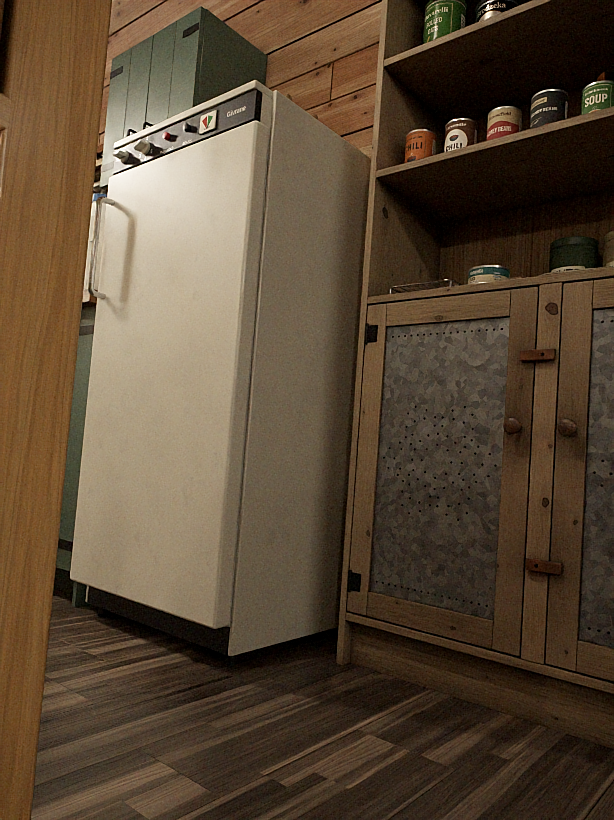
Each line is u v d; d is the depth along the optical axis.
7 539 0.268
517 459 1.241
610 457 1.140
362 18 2.075
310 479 1.561
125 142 1.725
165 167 1.596
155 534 1.477
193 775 0.919
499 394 1.285
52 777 0.885
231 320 1.384
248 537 1.397
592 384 1.172
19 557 0.272
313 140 1.551
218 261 1.431
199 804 0.845
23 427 0.272
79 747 0.976
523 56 1.471
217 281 1.426
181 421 1.457
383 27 1.560
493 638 1.236
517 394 1.254
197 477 1.403
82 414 1.817
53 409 0.283
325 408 1.603
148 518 1.499
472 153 1.376
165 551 1.448
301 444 1.532
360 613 1.435
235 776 0.925
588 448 1.166
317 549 1.586
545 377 1.222
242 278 1.377
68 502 1.818
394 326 1.462
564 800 0.926
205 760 0.965
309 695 1.257
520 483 1.232
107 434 1.642
